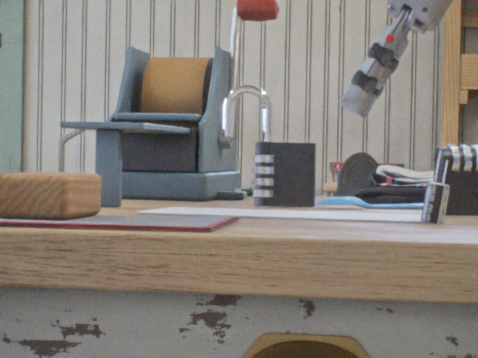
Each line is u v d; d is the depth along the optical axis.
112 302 0.780
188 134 1.222
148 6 3.362
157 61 1.346
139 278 0.731
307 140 3.296
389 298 0.707
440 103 3.235
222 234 0.733
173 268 0.728
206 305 0.770
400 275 0.705
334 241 0.712
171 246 0.728
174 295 0.773
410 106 3.248
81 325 0.784
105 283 0.735
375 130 3.265
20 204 0.799
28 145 3.426
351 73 3.272
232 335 0.767
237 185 1.422
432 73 3.237
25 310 0.790
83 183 0.828
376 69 0.929
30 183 0.797
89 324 0.783
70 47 3.401
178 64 1.336
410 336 0.749
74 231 0.739
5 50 3.413
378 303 0.752
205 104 1.327
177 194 1.222
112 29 3.380
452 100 2.757
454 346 0.745
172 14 3.351
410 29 0.972
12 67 3.411
